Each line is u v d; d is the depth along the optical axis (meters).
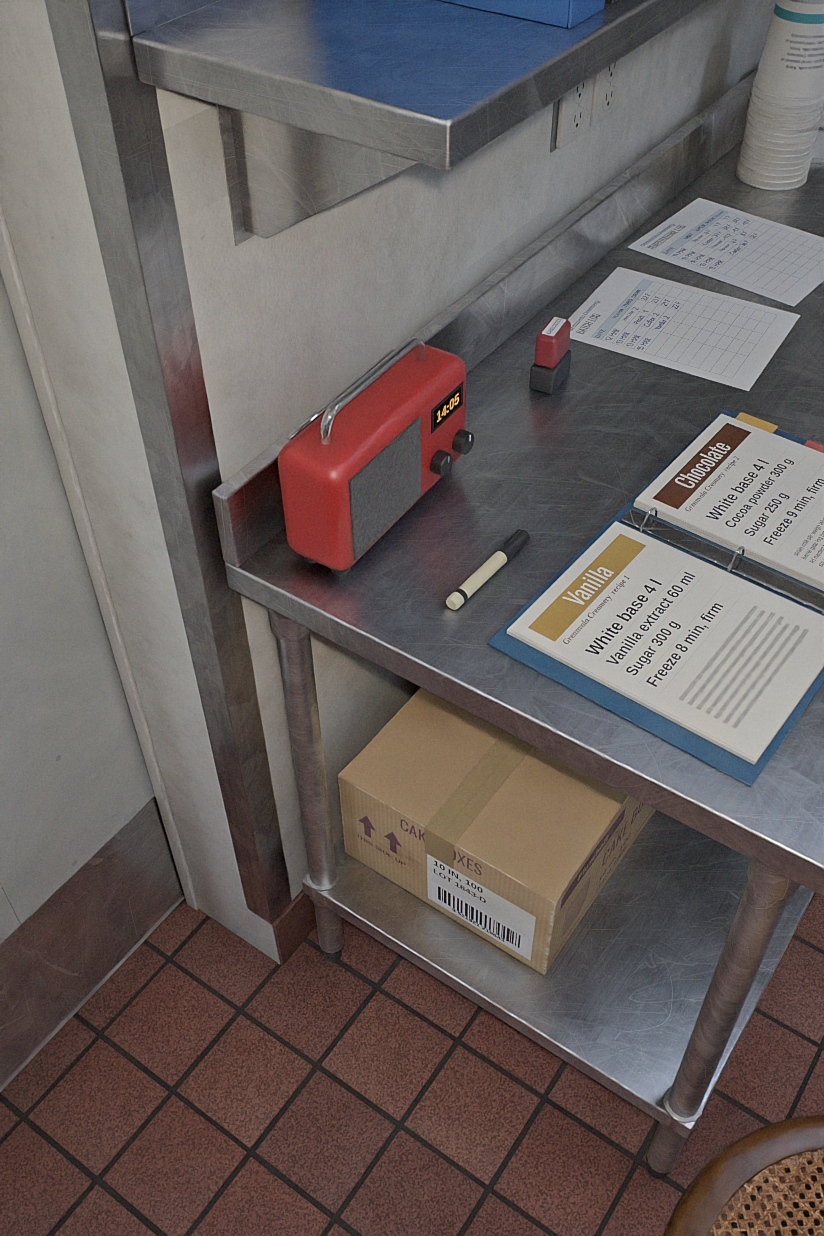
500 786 1.603
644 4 0.923
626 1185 1.646
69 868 1.644
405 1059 1.777
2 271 1.117
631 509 1.301
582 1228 1.605
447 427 1.281
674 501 1.299
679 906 1.691
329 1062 1.775
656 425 1.425
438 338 1.408
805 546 1.243
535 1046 1.790
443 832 1.549
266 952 1.898
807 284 1.662
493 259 1.515
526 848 1.530
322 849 1.646
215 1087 1.750
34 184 1.014
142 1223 1.616
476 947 1.648
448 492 1.337
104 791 1.638
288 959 1.899
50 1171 1.666
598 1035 1.554
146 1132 1.704
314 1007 1.839
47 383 1.199
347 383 1.344
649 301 1.633
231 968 1.889
